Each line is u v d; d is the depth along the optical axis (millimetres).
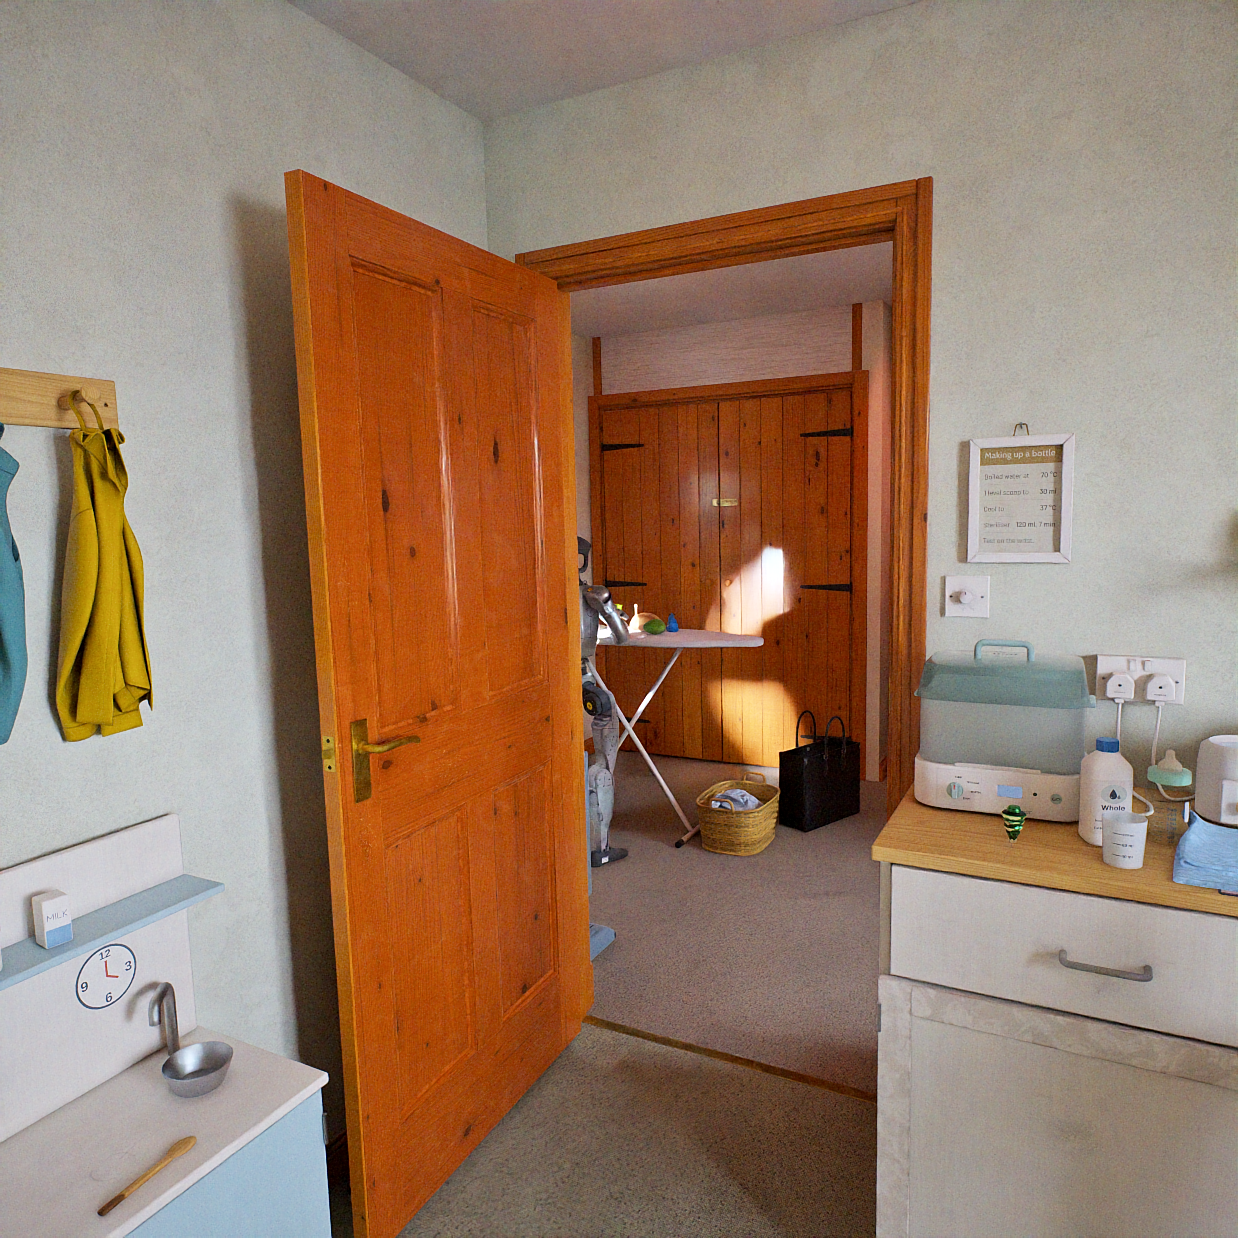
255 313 1683
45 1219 1150
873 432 4431
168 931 1520
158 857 1499
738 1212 1814
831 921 3076
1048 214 1715
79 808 1419
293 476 1775
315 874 1860
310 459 1525
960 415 1829
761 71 1934
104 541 1332
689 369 4851
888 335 4472
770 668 4825
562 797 2315
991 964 1400
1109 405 1705
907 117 1811
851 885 3364
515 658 2117
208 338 1596
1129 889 1297
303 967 1839
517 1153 1997
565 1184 1901
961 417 1828
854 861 3591
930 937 1439
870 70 1833
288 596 1773
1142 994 1305
